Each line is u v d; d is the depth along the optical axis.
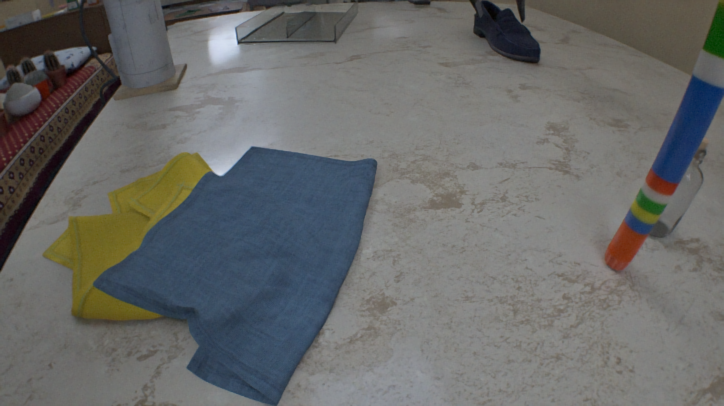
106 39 2.074
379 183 0.348
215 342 0.206
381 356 0.210
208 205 0.296
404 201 0.327
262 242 0.259
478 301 0.241
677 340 0.200
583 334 0.214
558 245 0.281
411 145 0.403
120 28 0.479
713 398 0.162
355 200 0.316
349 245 0.272
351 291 0.250
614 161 0.384
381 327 0.226
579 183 0.349
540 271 0.260
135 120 0.468
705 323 0.207
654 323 0.213
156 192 0.314
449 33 0.821
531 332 0.219
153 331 0.216
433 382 0.195
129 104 0.515
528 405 0.180
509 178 0.355
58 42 1.962
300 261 0.257
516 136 0.424
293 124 0.443
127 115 0.483
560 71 0.636
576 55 0.741
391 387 0.194
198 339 0.200
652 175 0.209
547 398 0.182
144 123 0.459
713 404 0.159
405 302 0.242
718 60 0.148
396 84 0.547
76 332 0.208
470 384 0.193
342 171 0.359
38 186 1.212
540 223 0.302
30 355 0.188
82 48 1.904
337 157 0.384
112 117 0.480
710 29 0.149
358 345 0.216
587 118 0.474
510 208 0.319
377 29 0.834
